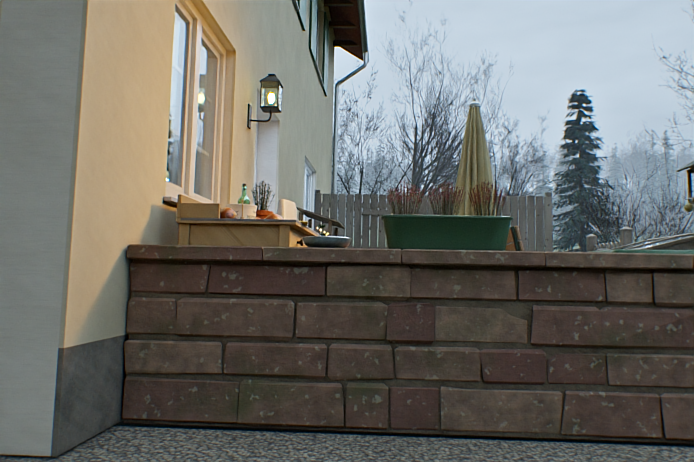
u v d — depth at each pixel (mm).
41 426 1839
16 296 1888
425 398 2191
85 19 1974
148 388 2252
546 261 2183
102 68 2084
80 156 1944
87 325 2005
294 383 2226
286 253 2242
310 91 7604
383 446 2035
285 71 5755
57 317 1873
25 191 1923
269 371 2228
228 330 2250
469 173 5686
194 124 3281
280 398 2213
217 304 2258
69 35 1971
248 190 4296
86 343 2000
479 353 2190
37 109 1950
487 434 2170
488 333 2206
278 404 2209
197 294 2288
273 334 2240
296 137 6502
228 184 3805
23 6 1992
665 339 2156
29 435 1839
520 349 2193
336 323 2229
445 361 2198
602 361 2163
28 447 1835
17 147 1941
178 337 2275
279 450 1964
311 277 2258
